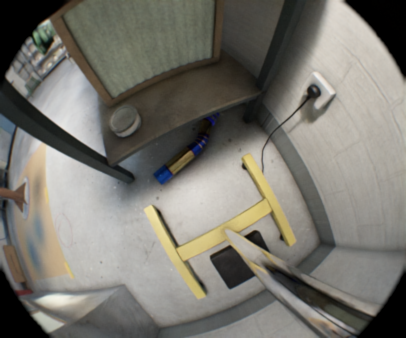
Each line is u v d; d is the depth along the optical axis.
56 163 0.676
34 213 0.581
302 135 0.478
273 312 0.344
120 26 0.197
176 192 0.644
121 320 0.316
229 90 0.475
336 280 0.269
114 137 0.434
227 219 0.619
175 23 0.275
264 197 0.574
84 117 0.749
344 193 0.360
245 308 0.458
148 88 0.480
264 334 0.245
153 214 0.544
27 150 0.717
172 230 0.607
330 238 0.488
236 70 0.504
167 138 0.700
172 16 0.243
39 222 0.569
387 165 0.145
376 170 0.194
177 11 0.228
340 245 0.416
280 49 0.275
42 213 0.589
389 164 0.136
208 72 0.498
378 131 0.152
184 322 0.487
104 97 0.402
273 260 0.144
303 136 0.476
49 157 0.688
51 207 0.606
